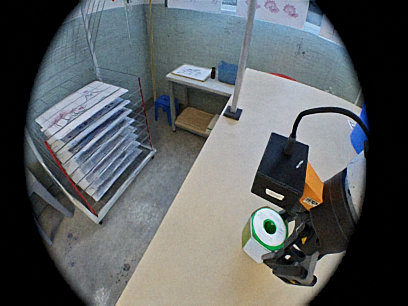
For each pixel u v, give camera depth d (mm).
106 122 1091
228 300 225
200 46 1608
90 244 1048
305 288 229
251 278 246
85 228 1121
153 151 1526
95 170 1094
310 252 153
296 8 955
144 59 1885
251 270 255
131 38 1597
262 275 249
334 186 137
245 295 229
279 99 677
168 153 1693
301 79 1349
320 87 1302
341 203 122
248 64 1500
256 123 543
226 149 451
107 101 985
